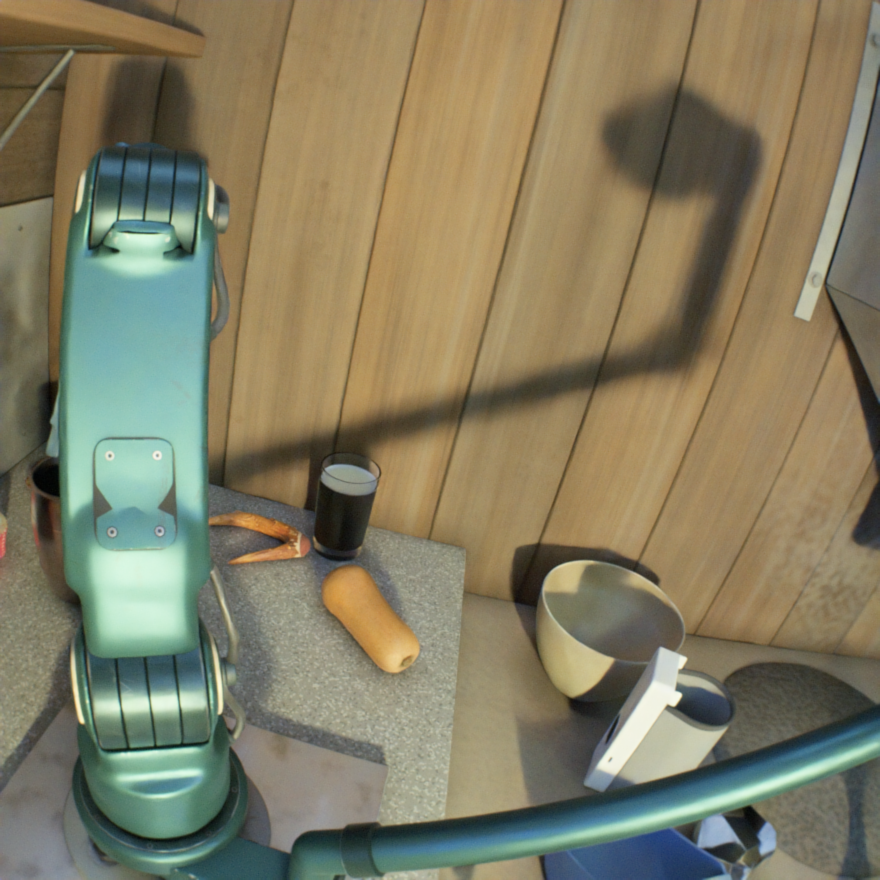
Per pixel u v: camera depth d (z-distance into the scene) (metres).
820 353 0.675
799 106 0.563
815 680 0.788
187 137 0.656
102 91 0.638
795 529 0.775
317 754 0.492
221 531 0.755
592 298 0.686
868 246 0.547
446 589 0.750
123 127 0.656
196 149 0.661
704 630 0.859
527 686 0.719
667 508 0.783
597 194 0.639
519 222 0.662
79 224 0.237
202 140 0.657
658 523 0.793
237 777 0.354
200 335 0.265
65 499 0.243
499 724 0.658
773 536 0.783
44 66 0.581
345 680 0.589
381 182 0.660
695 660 0.807
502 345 0.721
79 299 0.241
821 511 0.760
